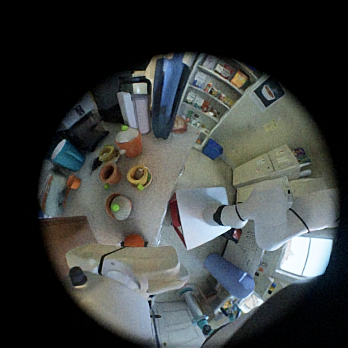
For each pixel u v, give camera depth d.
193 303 0.575
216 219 0.322
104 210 0.112
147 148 0.170
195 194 0.416
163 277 0.057
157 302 0.639
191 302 0.598
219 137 1.119
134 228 0.144
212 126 0.902
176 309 0.564
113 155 0.109
